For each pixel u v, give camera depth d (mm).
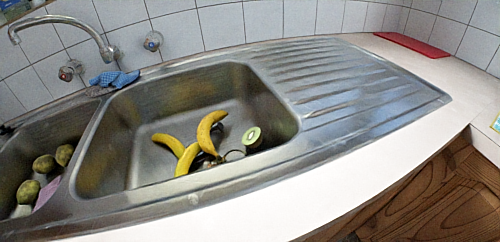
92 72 495
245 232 171
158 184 221
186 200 198
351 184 200
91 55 462
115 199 204
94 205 196
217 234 171
